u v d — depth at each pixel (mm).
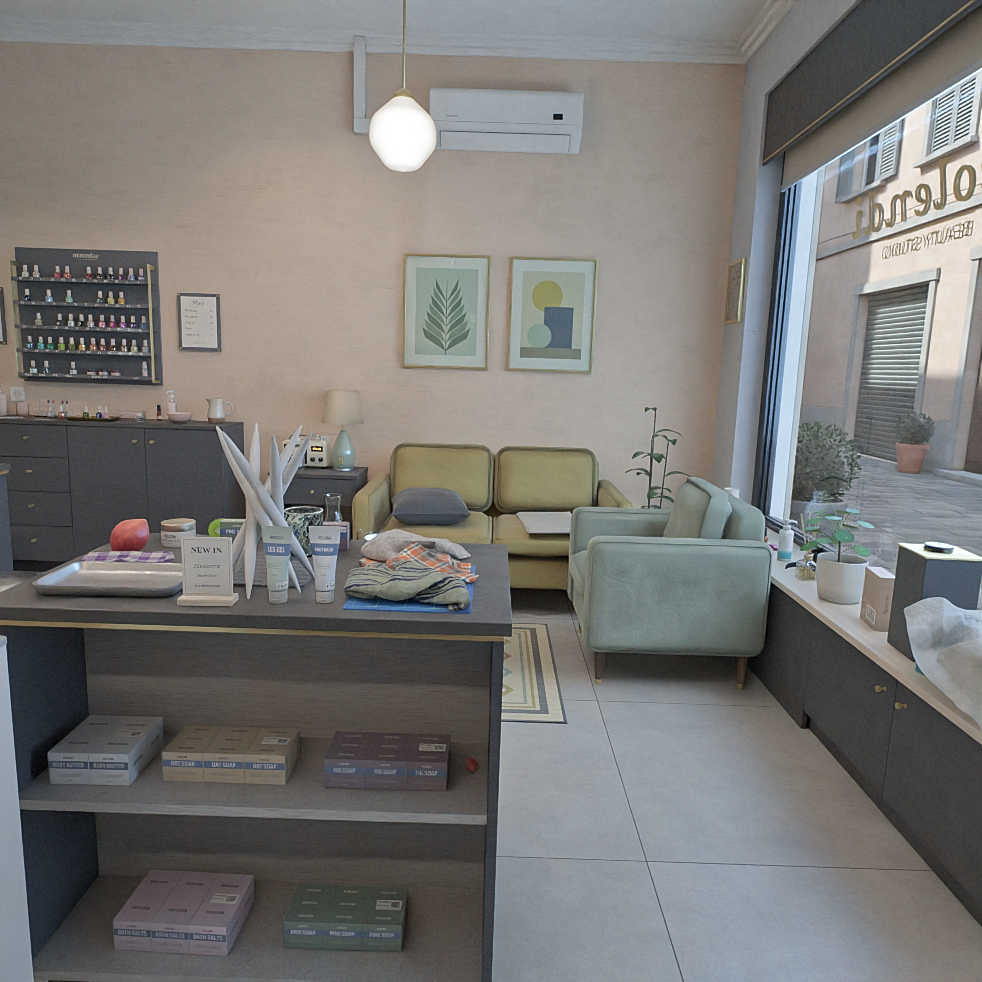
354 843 1570
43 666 1364
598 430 4250
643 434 4251
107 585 1325
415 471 4006
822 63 3010
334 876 1584
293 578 1321
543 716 2583
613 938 1587
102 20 3828
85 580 1350
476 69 3932
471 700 1514
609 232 4066
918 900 1733
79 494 3982
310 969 1359
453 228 4069
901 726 1943
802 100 3200
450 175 4023
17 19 3839
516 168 4014
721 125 3970
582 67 3927
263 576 1410
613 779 2206
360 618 1208
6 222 4081
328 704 1518
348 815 1284
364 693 1513
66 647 1437
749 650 2800
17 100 3975
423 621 1207
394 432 4260
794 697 2623
